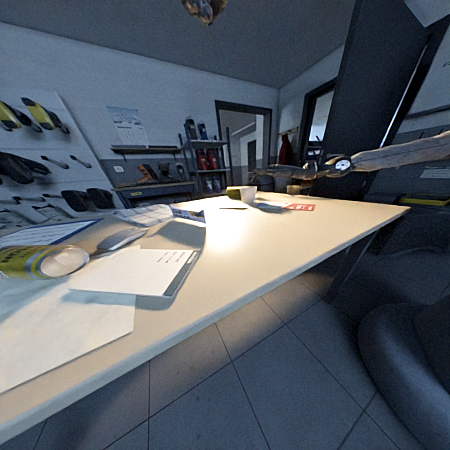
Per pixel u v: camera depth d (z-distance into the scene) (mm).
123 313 144
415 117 1237
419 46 1055
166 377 510
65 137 1351
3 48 1093
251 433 389
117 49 1327
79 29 1132
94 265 232
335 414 409
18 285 197
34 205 1469
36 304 163
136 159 1782
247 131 4318
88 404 460
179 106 1731
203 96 1792
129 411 440
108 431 408
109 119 1519
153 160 1868
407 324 498
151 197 2067
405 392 375
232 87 1887
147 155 1814
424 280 841
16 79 1176
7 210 1305
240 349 575
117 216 525
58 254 193
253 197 594
